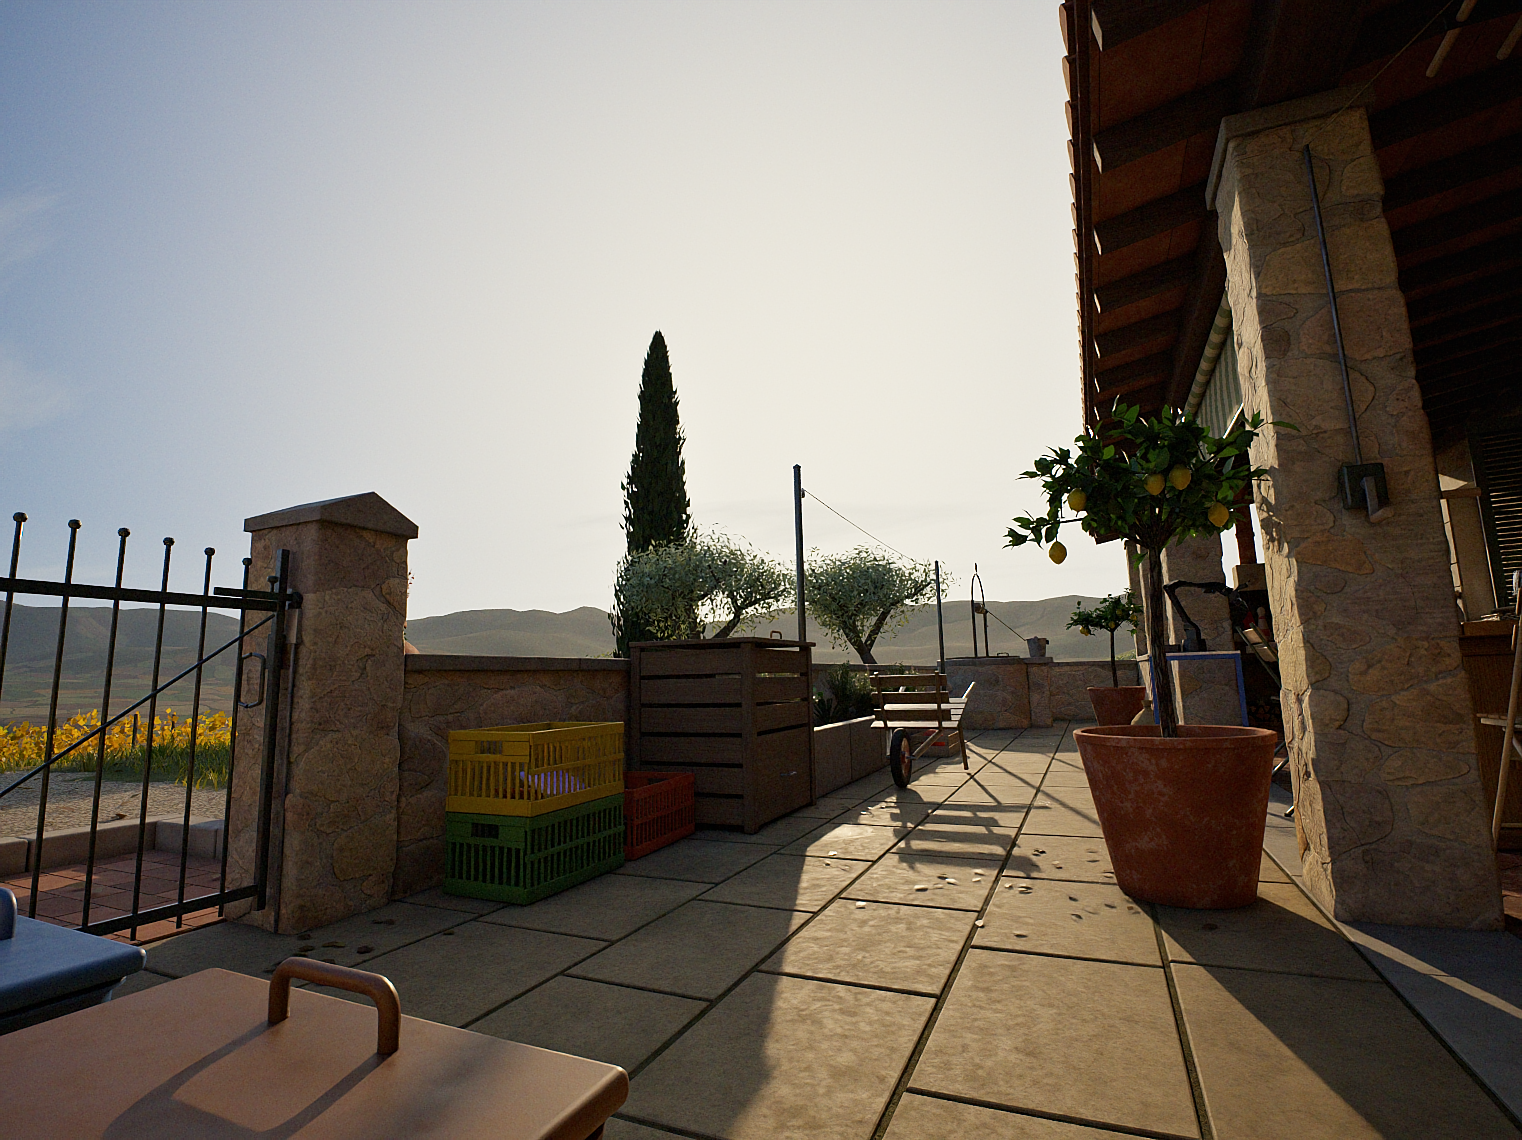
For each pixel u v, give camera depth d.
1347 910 1.811
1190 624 4.399
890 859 2.592
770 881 2.353
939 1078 1.173
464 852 2.262
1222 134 2.172
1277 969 1.539
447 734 2.458
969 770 4.894
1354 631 1.884
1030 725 8.429
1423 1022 1.291
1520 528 5.569
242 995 0.488
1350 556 1.906
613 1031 1.359
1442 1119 1.002
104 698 1.661
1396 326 1.927
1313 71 1.992
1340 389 1.960
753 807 3.081
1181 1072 1.160
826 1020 1.385
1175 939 1.737
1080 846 2.698
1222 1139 0.987
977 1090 1.134
